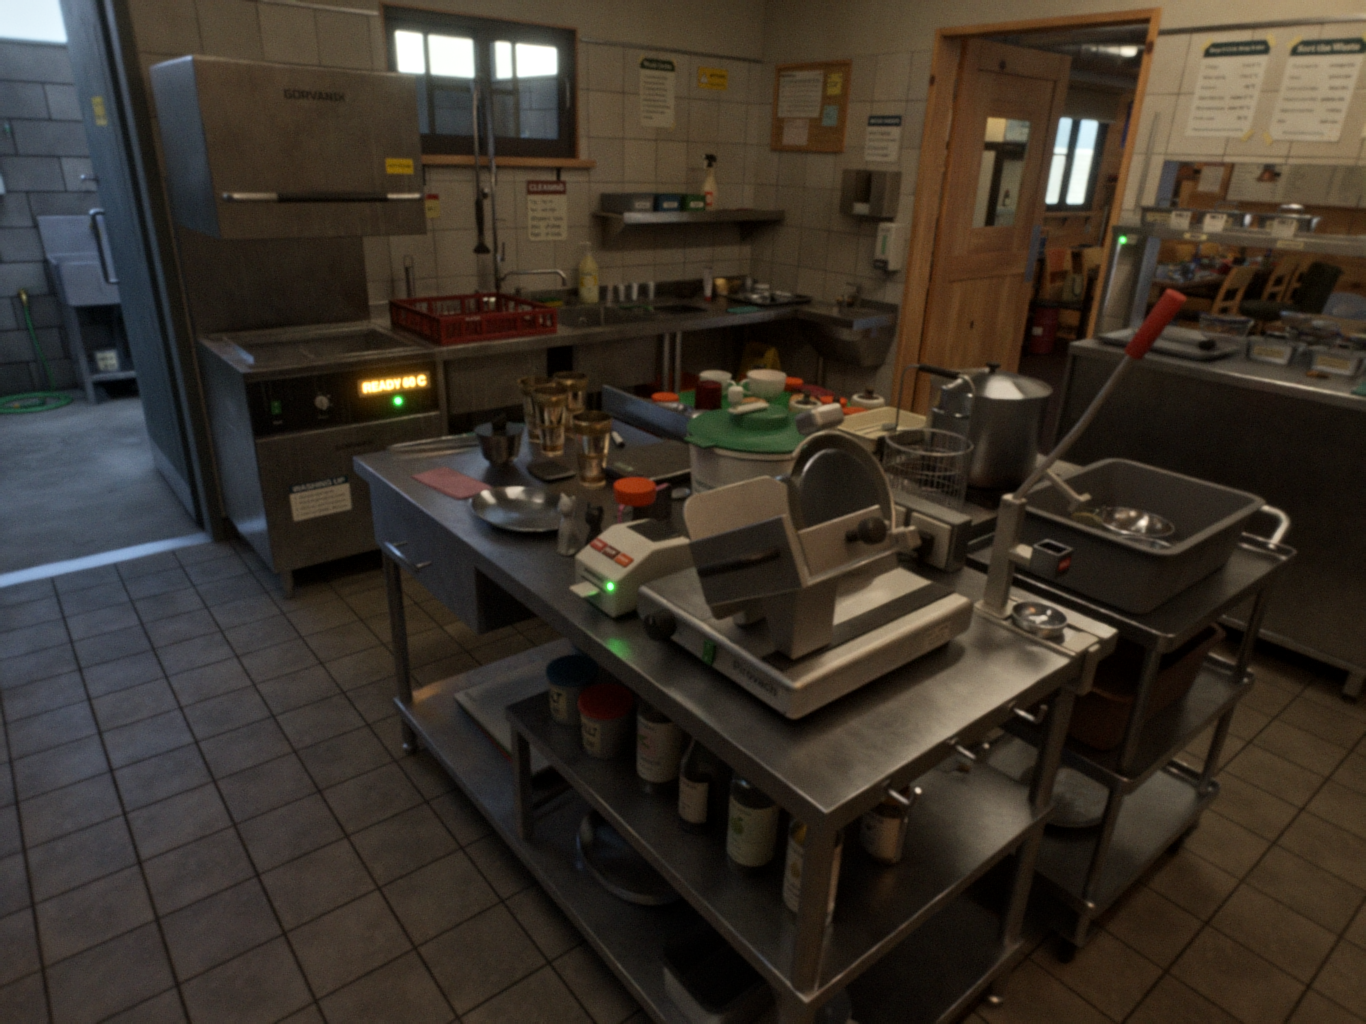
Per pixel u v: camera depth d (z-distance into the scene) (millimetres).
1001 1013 1714
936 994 1556
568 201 4130
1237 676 1920
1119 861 1829
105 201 3728
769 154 4679
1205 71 3037
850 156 4275
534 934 1850
